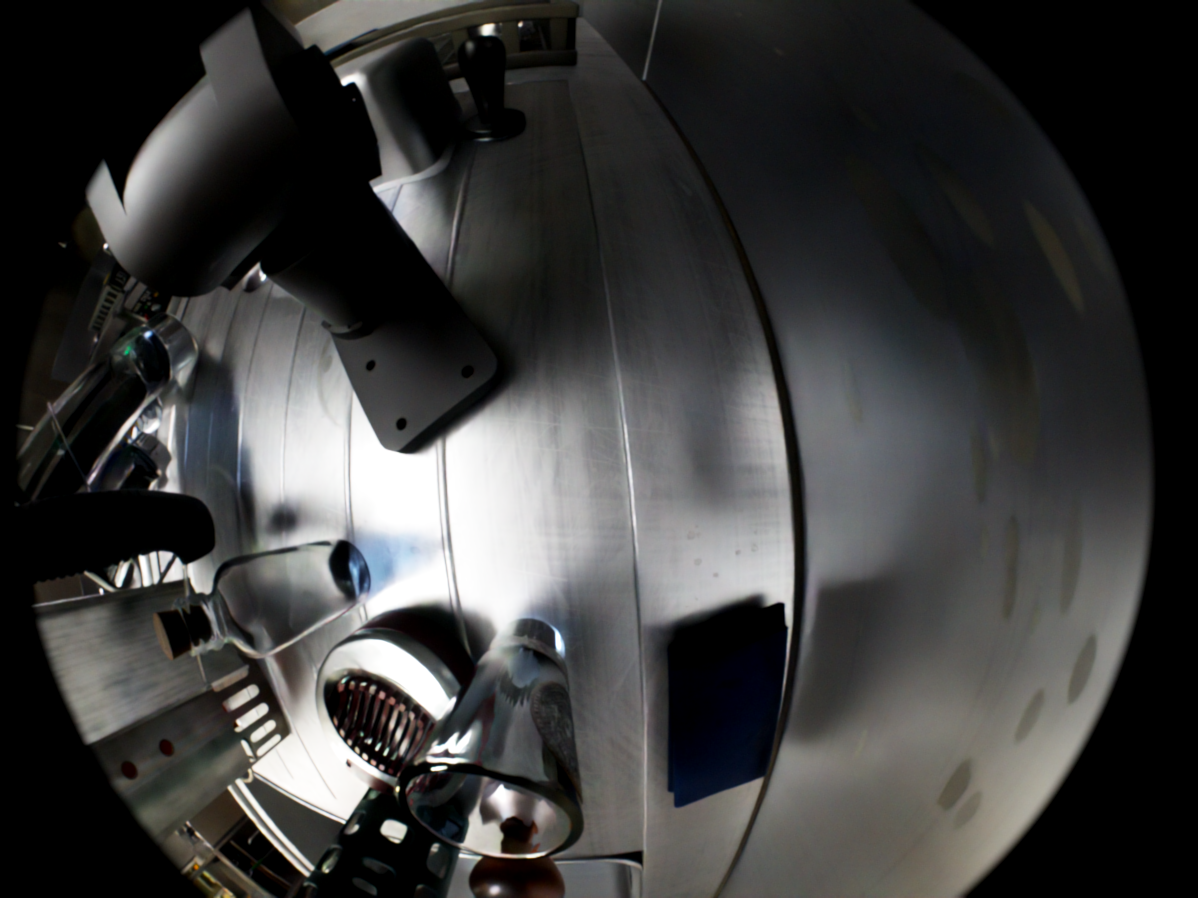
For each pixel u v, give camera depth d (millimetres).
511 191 145
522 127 149
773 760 117
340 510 125
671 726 115
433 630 114
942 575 51
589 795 117
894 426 73
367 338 120
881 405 78
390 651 93
